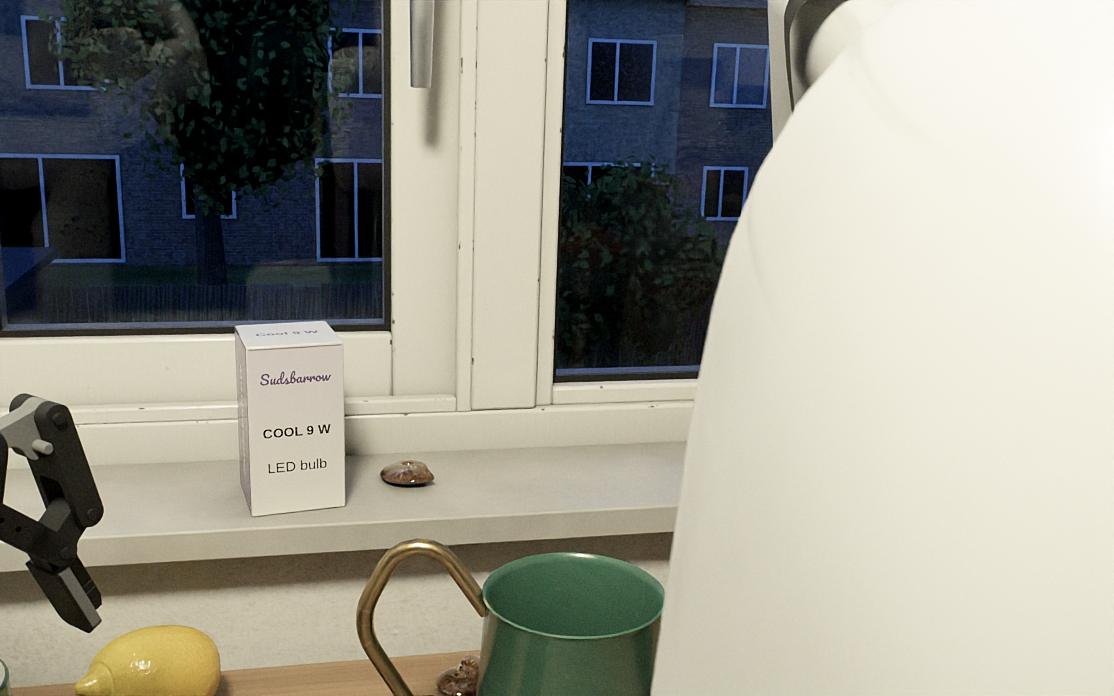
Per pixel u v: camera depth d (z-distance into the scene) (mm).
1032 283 68
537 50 801
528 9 793
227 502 748
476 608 597
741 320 101
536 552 790
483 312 841
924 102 80
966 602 69
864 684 77
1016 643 67
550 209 840
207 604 747
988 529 68
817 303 84
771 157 108
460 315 838
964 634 69
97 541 690
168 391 821
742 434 96
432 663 762
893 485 74
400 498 765
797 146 98
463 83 796
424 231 832
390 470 791
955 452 70
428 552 587
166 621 744
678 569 122
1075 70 72
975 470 69
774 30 437
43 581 477
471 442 865
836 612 79
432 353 857
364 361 847
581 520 758
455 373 857
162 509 733
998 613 68
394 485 788
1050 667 66
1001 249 70
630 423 891
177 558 704
